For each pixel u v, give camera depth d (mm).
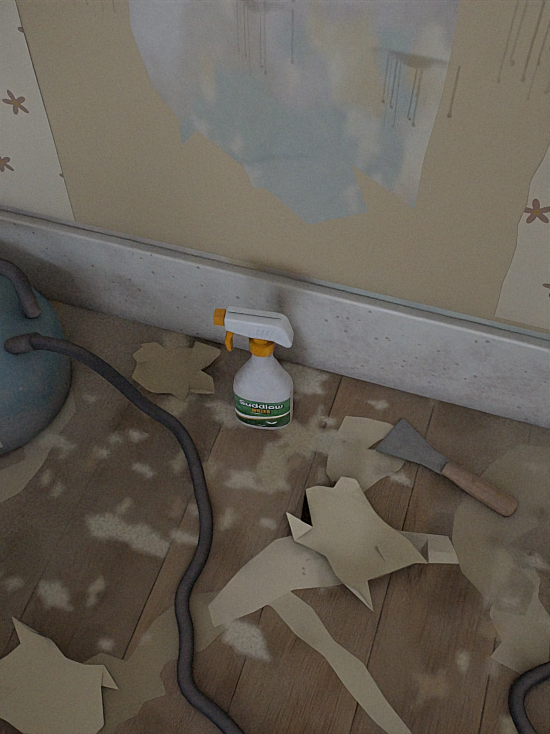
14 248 1197
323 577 1010
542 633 967
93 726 905
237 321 966
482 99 777
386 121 834
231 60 834
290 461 1108
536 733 887
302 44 793
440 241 941
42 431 1137
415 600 993
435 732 903
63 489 1085
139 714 916
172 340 1230
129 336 1235
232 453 1116
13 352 1042
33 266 1218
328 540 1033
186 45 836
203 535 1026
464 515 1059
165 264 1113
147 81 889
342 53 787
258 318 969
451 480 1081
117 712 917
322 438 1128
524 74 742
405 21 739
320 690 931
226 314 971
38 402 1078
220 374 1194
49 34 879
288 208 977
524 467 1100
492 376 1081
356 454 1113
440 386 1135
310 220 983
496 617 979
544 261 914
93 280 1198
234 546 1036
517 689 913
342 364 1168
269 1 766
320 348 1154
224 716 899
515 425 1140
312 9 759
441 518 1057
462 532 1044
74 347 1004
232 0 778
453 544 1035
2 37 902
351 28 762
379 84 801
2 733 904
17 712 912
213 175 973
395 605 990
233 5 782
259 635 968
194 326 1210
